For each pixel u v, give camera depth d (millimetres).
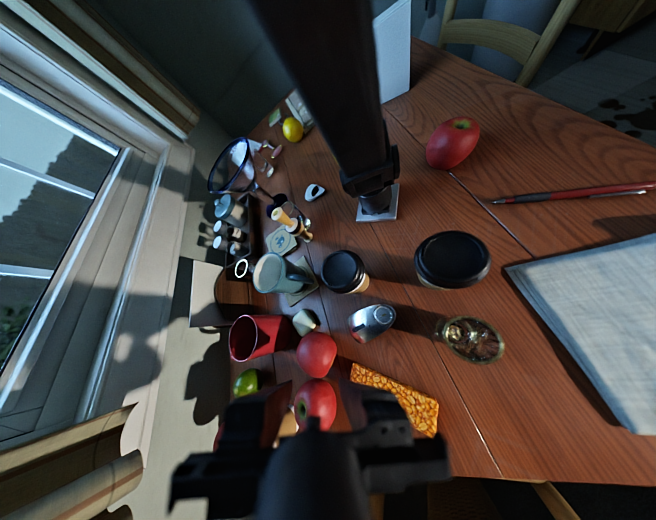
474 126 227
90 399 272
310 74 92
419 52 388
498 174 244
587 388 160
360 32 78
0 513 166
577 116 219
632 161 185
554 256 194
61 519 151
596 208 189
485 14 778
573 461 153
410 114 352
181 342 408
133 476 190
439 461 92
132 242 446
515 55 427
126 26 685
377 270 294
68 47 402
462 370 206
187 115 588
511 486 575
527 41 394
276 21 71
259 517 63
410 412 209
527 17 710
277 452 86
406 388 218
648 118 652
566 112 225
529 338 186
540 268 194
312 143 500
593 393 158
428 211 279
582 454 152
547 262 192
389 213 301
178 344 402
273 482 71
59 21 394
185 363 398
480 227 237
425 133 322
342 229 356
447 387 208
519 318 194
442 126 242
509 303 202
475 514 467
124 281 372
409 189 306
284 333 324
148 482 286
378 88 107
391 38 303
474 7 890
